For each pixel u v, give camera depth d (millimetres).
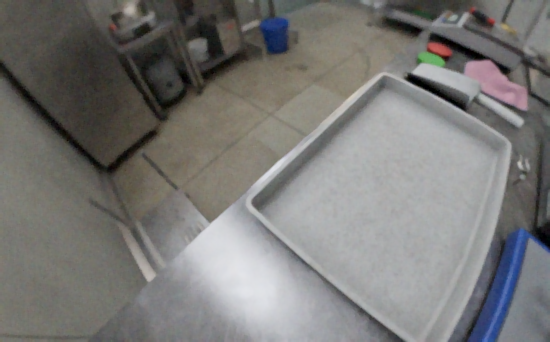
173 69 1755
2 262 283
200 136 1690
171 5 1362
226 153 1565
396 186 323
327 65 2089
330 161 361
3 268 277
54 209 639
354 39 2401
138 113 1489
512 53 444
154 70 1639
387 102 430
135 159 1635
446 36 580
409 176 330
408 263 259
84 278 553
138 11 1242
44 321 297
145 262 1038
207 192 1399
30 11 597
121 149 1524
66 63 907
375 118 406
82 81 1044
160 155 1625
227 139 1640
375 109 420
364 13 2942
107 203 1220
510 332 151
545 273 174
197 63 2054
